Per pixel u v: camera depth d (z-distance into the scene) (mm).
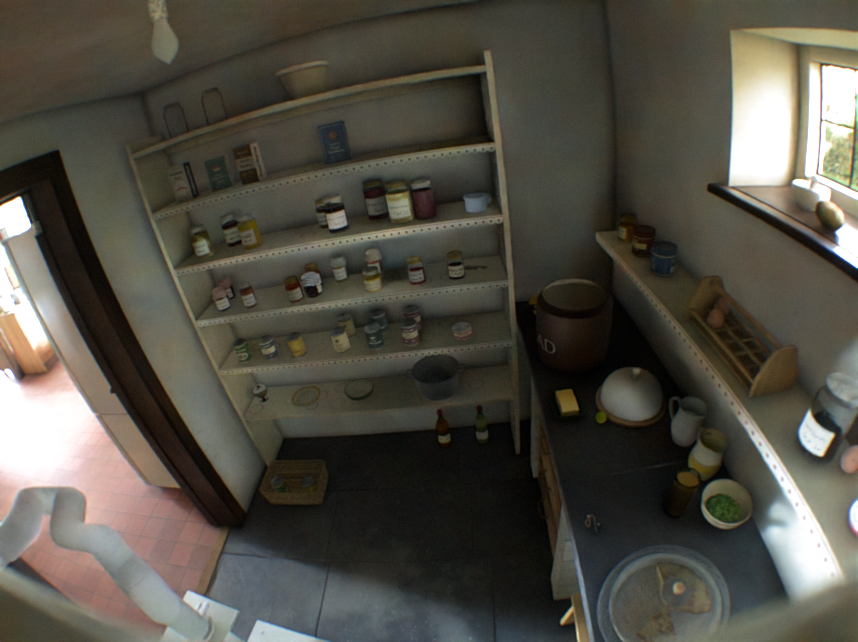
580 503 1055
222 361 2075
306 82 1376
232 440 2154
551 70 1489
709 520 861
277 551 1912
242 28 1088
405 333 1915
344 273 1932
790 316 720
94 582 1715
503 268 1803
